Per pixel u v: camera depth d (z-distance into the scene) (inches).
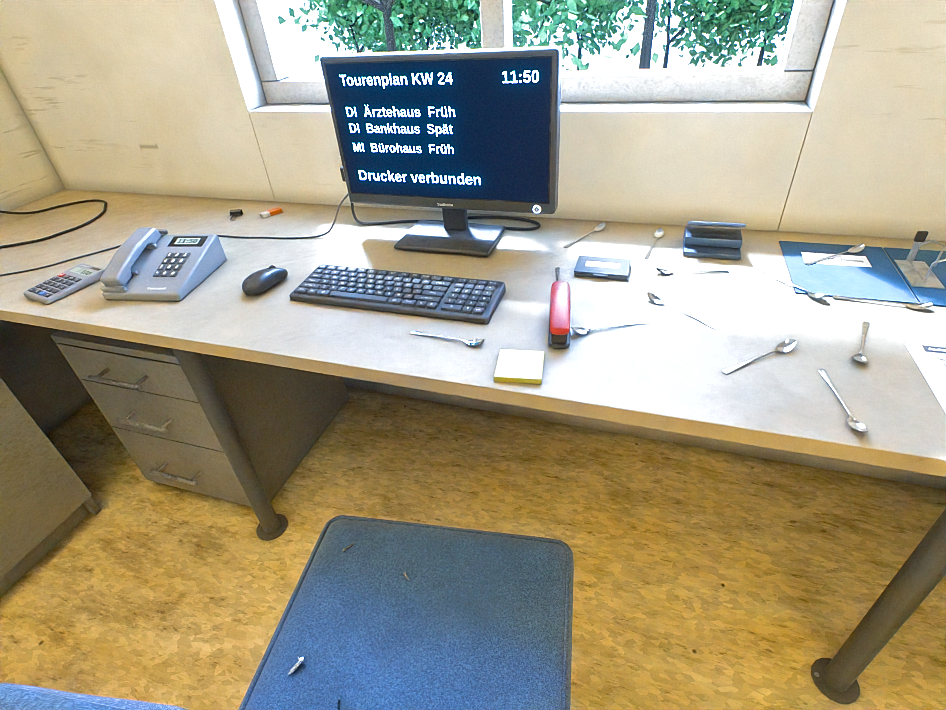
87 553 58.96
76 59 60.61
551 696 28.50
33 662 49.58
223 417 49.22
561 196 52.29
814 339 34.46
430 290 41.64
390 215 57.32
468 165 45.36
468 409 74.05
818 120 42.10
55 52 60.94
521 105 41.14
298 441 66.87
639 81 47.28
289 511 61.80
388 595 33.40
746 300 38.80
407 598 33.30
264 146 59.60
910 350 32.84
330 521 38.98
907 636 46.34
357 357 36.25
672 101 47.47
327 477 65.64
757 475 61.50
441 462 66.39
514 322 38.49
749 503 58.48
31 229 61.30
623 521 57.69
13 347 70.22
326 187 60.24
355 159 48.40
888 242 44.64
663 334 36.04
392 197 49.57
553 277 43.59
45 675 48.55
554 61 38.67
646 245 47.24
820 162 43.74
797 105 43.58
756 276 41.52
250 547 58.18
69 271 49.35
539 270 44.75
